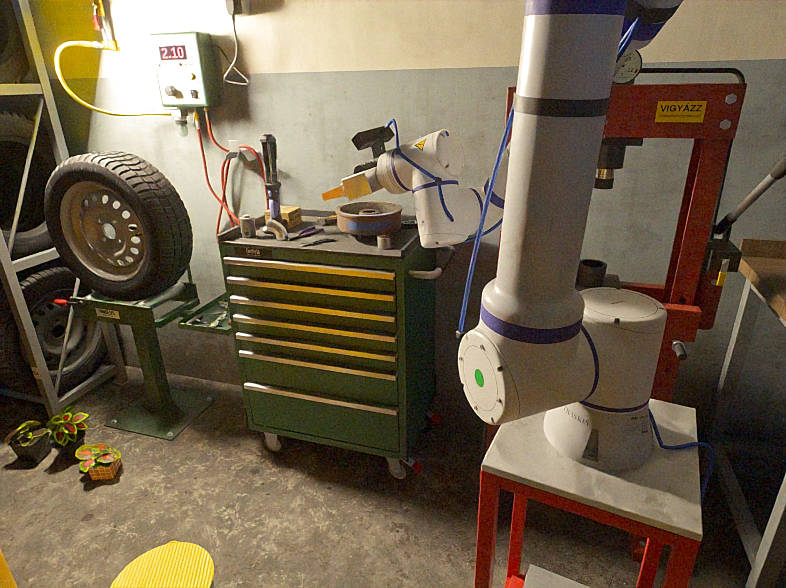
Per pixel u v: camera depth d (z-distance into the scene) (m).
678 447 0.936
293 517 1.818
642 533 0.813
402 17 1.724
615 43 0.589
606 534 1.725
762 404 1.849
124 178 1.856
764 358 1.786
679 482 0.863
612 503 0.823
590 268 1.522
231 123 2.070
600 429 0.887
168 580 1.318
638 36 0.679
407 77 1.793
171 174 2.254
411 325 1.718
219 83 2.013
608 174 1.427
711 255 1.392
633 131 1.309
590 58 0.580
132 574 1.336
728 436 1.882
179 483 1.984
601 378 0.809
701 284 1.489
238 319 1.814
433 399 2.285
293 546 1.705
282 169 2.079
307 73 1.896
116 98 2.192
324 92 1.904
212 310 2.129
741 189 1.613
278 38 1.880
